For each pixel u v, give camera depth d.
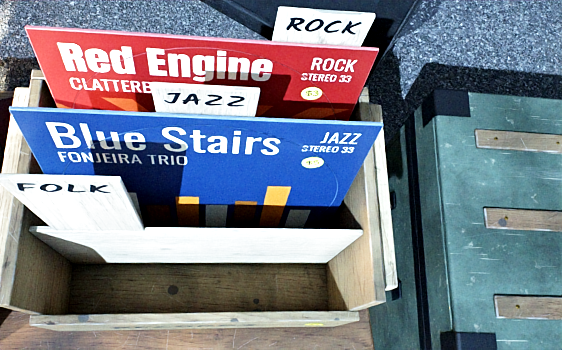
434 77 1.440
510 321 0.753
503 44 1.510
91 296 0.693
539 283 0.778
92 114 0.449
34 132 0.469
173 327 0.664
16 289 0.494
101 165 0.526
